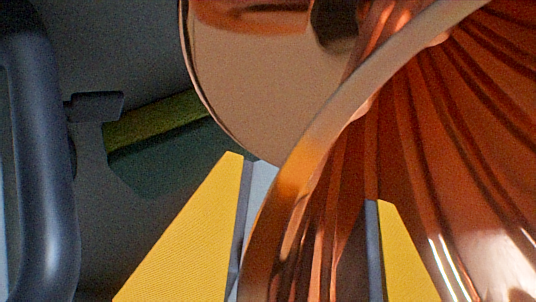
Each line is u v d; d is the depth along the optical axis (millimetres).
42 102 457
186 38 222
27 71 463
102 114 608
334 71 236
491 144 224
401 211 212
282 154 246
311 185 144
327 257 186
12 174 521
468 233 216
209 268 143
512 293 211
